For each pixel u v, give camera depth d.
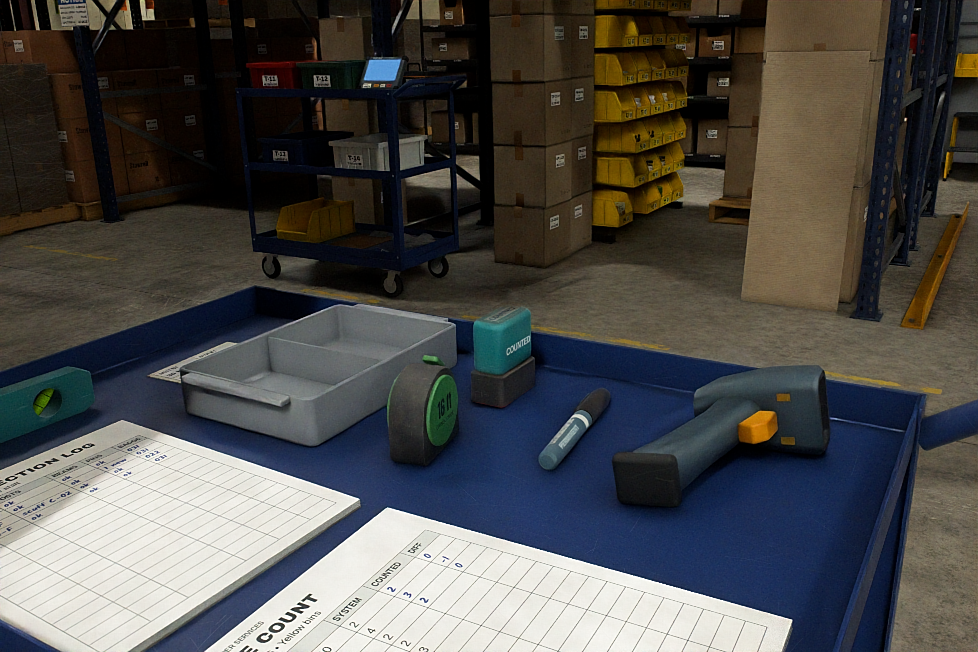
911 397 0.722
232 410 0.769
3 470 0.694
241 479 0.670
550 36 4.373
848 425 0.748
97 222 6.243
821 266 3.839
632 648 0.475
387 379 0.804
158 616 0.512
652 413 0.782
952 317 3.730
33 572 0.558
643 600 0.514
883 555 0.775
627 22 5.055
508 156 4.615
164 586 0.540
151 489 0.658
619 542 0.585
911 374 3.132
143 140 6.624
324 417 0.734
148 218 6.339
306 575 0.547
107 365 0.923
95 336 3.780
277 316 1.084
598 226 5.679
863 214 3.928
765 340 3.514
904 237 4.553
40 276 4.802
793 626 0.498
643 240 5.263
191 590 0.535
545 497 0.644
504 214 4.724
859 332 3.577
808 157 3.803
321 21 4.884
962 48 7.149
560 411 0.791
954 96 7.273
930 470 2.453
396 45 5.025
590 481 0.666
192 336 1.016
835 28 3.670
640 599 0.515
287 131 7.632
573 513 0.622
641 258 4.844
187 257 5.143
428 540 0.582
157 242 5.557
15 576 0.554
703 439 0.642
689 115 8.190
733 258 4.792
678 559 0.564
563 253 4.857
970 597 1.905
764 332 3.607
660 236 5.355
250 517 0.616
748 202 5.669
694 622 0.494
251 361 0.869
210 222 6.137
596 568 0.546
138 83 6.517
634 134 5.464
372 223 5.098
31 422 0.776
